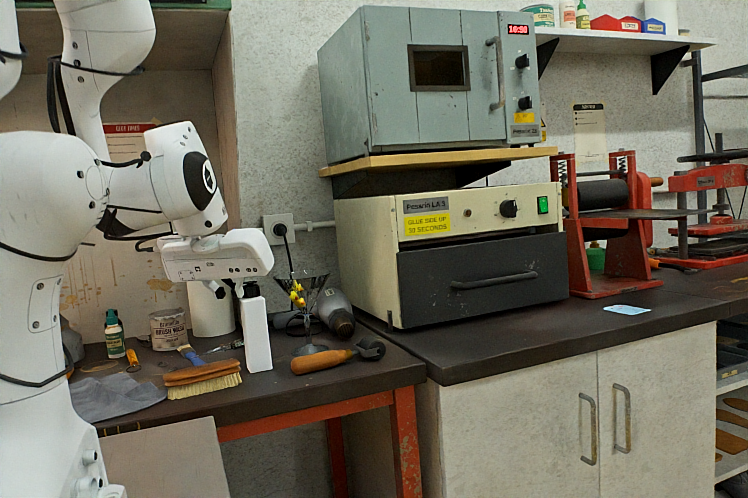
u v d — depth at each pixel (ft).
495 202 4.065
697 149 6.758
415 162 3.954
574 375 3.618
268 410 2.885
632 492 3.901
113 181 2.447
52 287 1.673
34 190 1.472
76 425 1.770
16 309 1.574
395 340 3.744
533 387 3.501
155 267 4.473
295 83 5.026
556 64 6.058
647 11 6.136
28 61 3.722
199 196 2.529
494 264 4.038
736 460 4.607
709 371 4.111
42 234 1.531
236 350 3.809
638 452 3.892
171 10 3.069
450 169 5.662
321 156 5.161
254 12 4.847
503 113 4.270
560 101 6.109
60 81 2.214
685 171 5.391
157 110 4.396
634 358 3.808
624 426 3.820
